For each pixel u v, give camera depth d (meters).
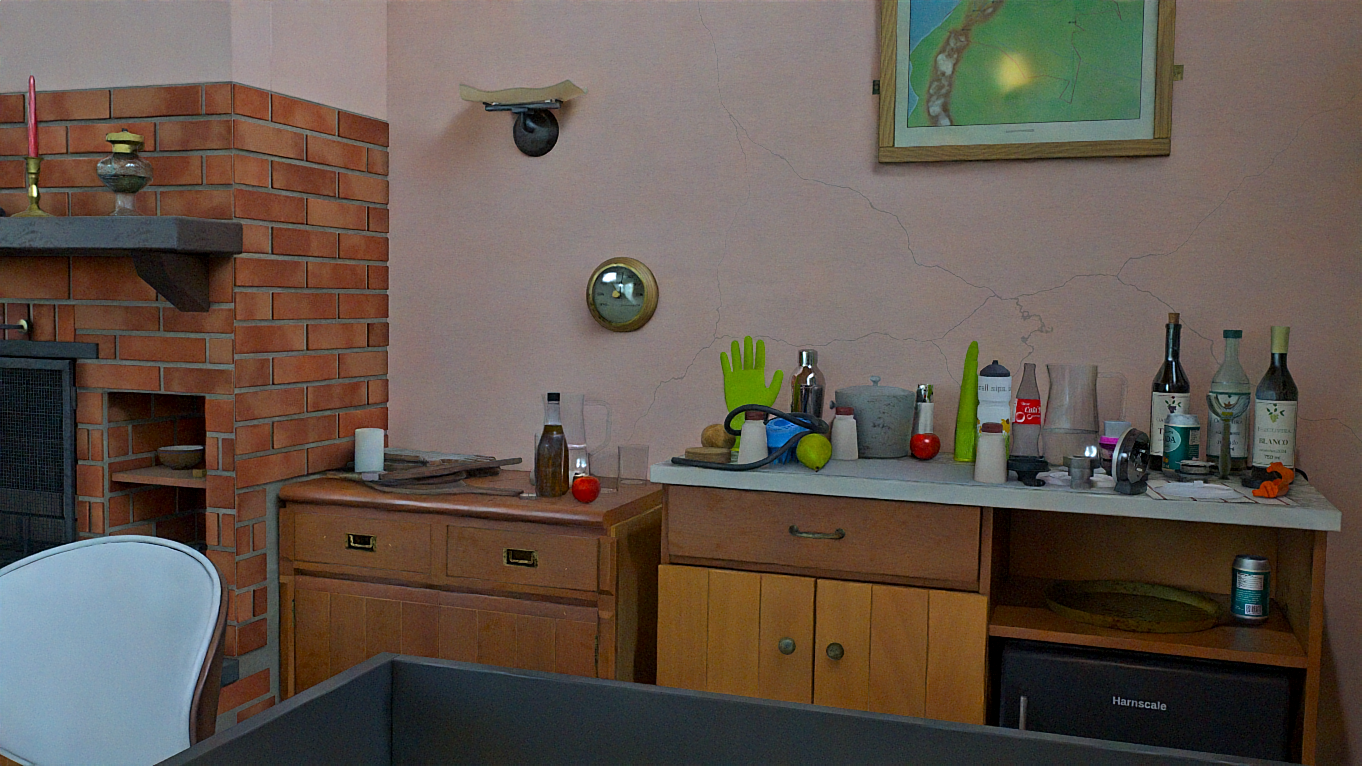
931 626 2.279
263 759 0.950
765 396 2.663
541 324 3.063
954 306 2.721
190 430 3.053
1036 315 2.663
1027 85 2.632
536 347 3.072
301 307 2.863
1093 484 2.238
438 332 3.163
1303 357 2.493
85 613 1.556
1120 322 2.606
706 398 2.929
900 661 2.303
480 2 3.067
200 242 2.506
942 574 2.267
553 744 1.077
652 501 2.790
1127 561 2.606
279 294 2.786
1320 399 2.487
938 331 2.736
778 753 1.013
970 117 2.675
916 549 2.280
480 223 3.104
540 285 3.058
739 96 2.857
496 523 2.629
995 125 2.659
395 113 3.168
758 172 2.853
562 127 3.013
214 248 2.546
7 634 1.560
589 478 2.613
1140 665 2.168
